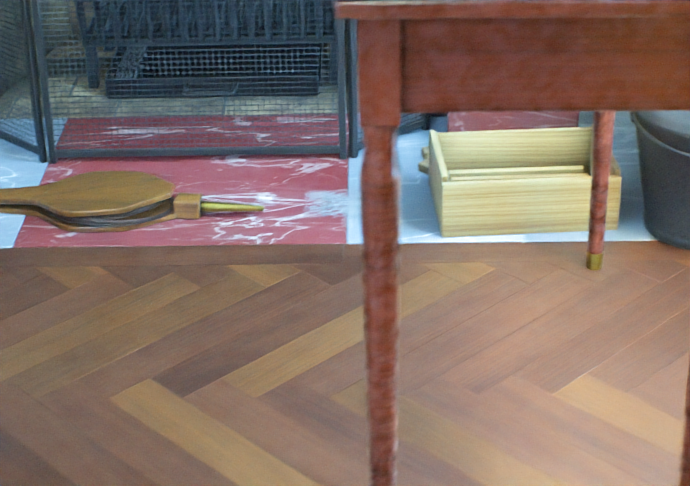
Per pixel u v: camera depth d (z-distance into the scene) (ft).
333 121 9.793
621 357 7.245
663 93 4.806
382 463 5.491
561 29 4.709
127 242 8.384
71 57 10.919
